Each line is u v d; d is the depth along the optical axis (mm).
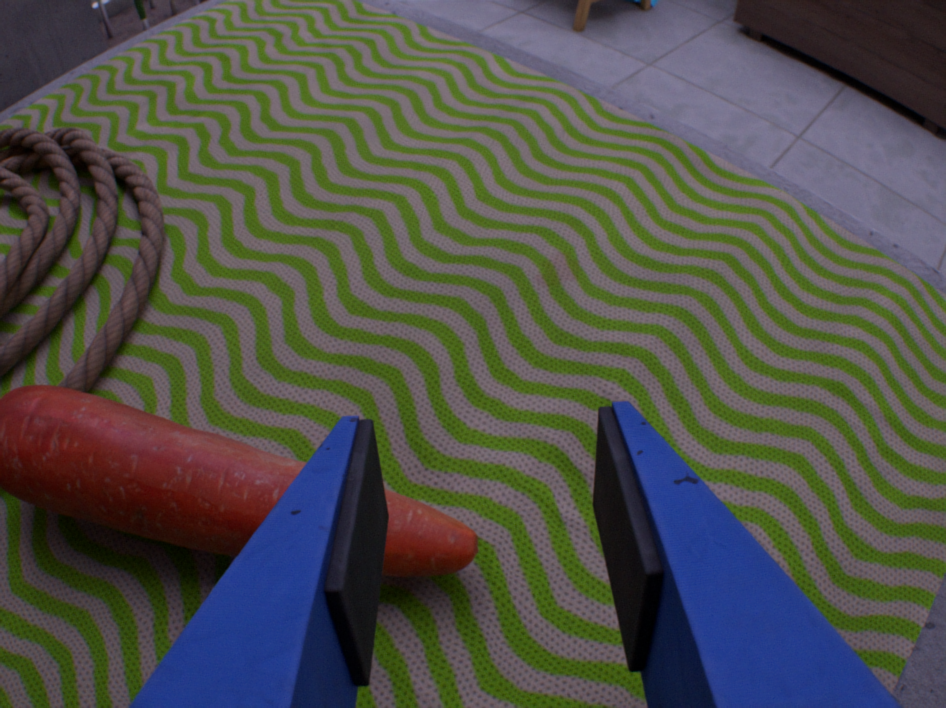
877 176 1592
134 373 229
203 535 169
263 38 381
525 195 286
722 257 263
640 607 70
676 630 63
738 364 233
